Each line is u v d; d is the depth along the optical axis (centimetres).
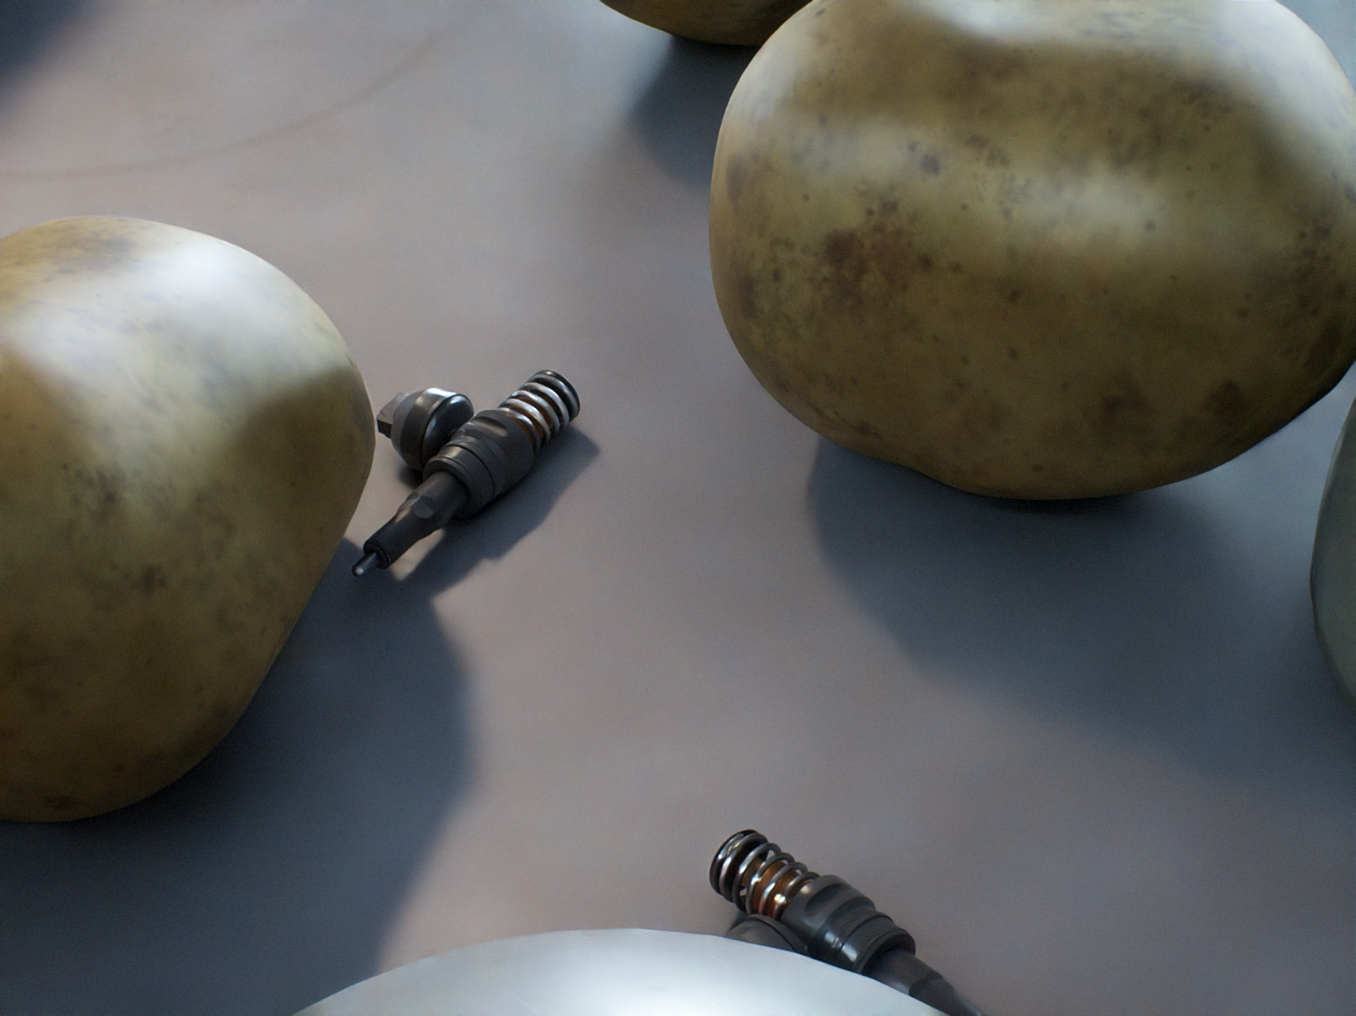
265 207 51.1
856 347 40.5
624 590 42.2
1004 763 38.8
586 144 51.8
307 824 39.0
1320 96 39.3
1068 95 38.8
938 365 39.9
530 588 42.4
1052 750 38.9
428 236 49.9
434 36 55.4
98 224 40.8
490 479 43.4
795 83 40.6
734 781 39.0
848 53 40.3
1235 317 38.3
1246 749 38.6
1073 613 41.0
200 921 37.8
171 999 36.7
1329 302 38.8
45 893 38.4
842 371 40.7
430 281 48.8
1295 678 39.5
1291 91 38.9
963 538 42.5
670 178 50.7
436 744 40.0
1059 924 36.5
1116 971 35.8
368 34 55.7
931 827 38.0
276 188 51.6
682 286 48.1
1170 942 36.0
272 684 41.3
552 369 46.6
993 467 40.4
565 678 40.9
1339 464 39.6
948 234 39.2
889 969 34.9
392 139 52.5
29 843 39.1
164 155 52.8
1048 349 39.0
